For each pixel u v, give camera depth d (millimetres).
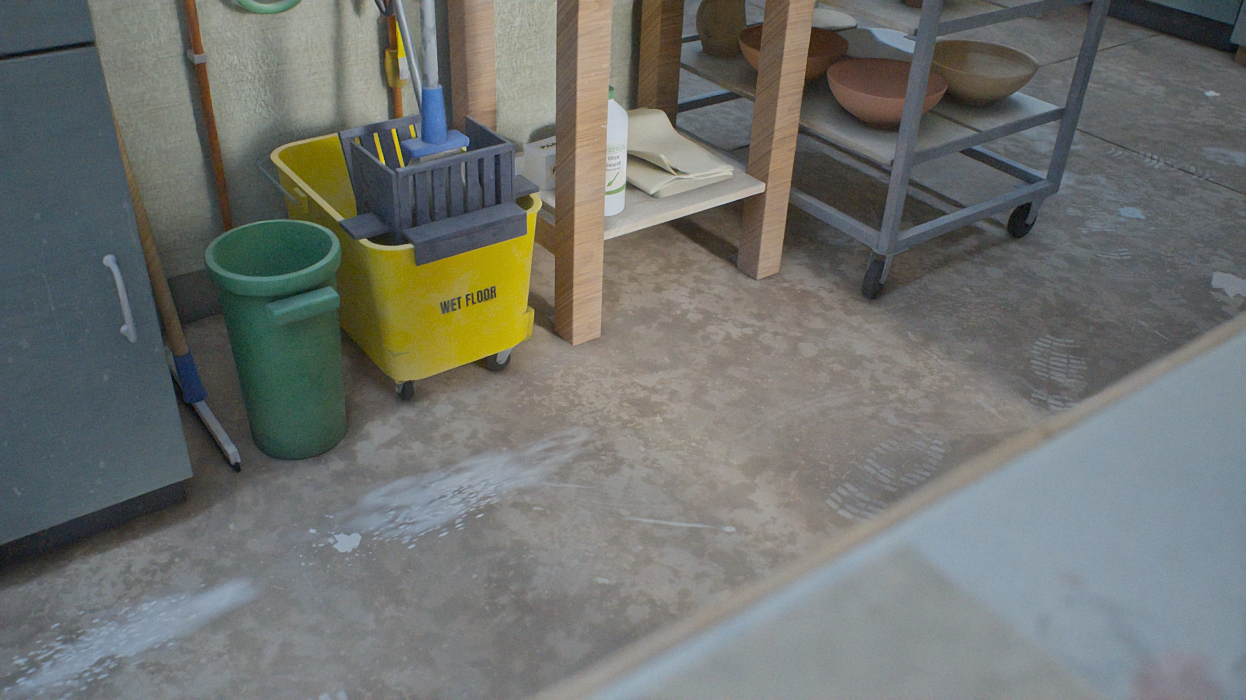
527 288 1867
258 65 1914
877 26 3787
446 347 1812
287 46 1929
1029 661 439
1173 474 545
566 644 1445
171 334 1714
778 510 1681
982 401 1941
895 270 2331
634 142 2188
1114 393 602
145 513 1616
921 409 1914
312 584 1517
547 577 1545
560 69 1792
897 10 2040
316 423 1712
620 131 1928
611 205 1997
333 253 1605
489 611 1488
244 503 1649
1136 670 439
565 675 1402
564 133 1841
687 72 3320
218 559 1550
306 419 1697
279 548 1573
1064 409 1930
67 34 1193
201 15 1818
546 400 1896
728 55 2548
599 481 1722
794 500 1701
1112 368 2045
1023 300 2245
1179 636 455
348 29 1981
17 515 1421
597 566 1567
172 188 1925
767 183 2154
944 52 2419
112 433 1448
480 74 2079
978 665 437
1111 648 448
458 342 1822
